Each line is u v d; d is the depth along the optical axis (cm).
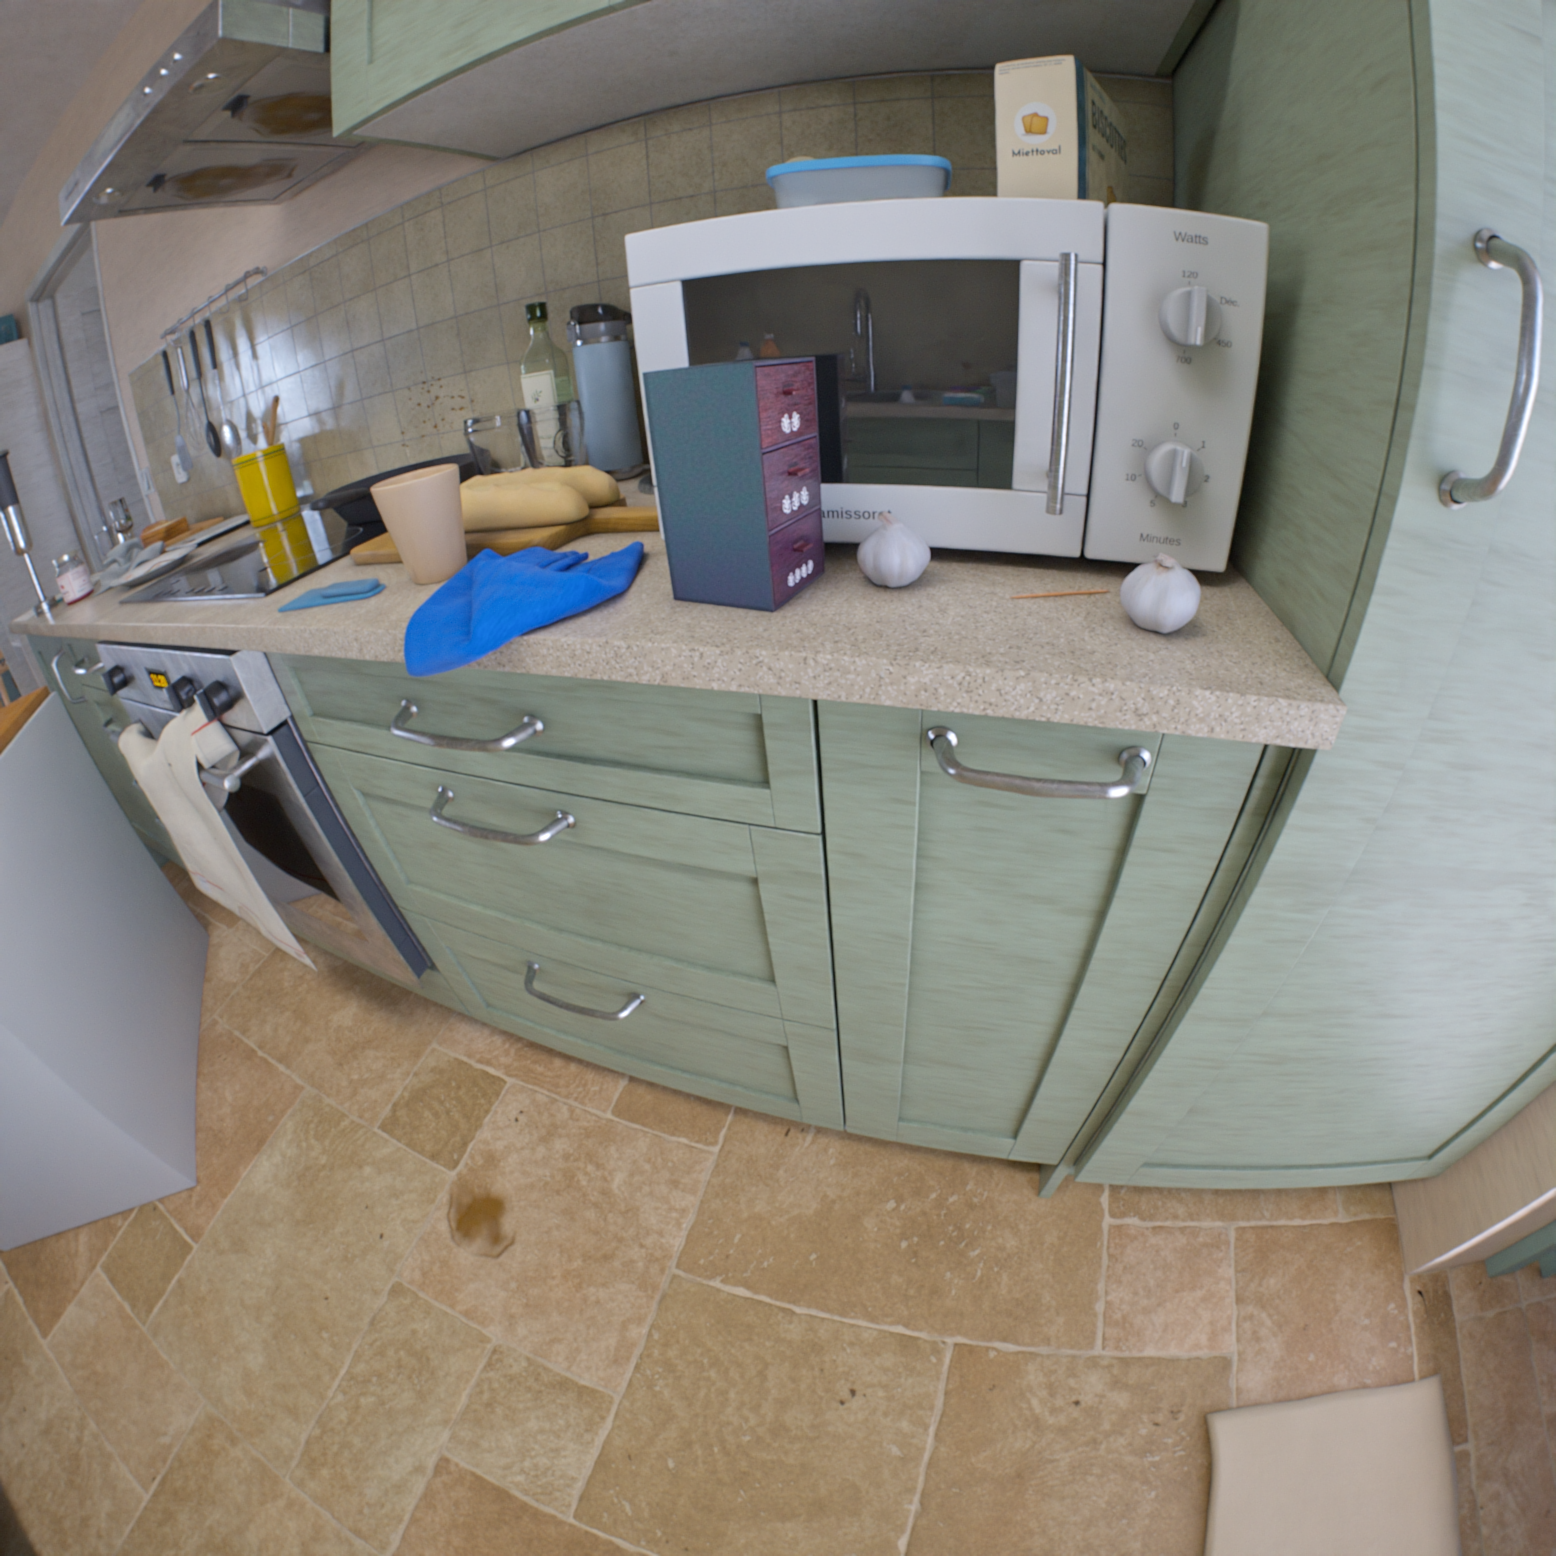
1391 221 20.7
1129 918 46.9
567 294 83.3
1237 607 41.4
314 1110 89.5
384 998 113.7
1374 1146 57.0
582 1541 38.5
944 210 35.2
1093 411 40.1
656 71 53.4
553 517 59.4
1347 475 29.8
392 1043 104.7
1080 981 53.1
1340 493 30.8
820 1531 42.6
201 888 85.8
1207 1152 63.1
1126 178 48.9
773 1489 47.8
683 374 35.6
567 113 61.0
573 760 53.0
